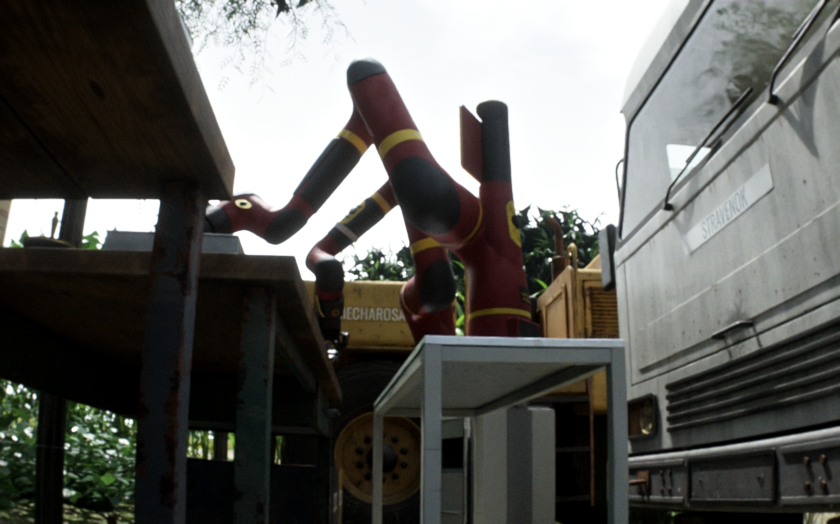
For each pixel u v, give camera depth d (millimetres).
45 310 1049
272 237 1608
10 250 825
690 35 2454
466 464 2657
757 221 1754
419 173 1387
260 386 825
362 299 4537
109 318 1084
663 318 2417
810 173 1475
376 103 1497
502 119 1583
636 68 3126
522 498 2576
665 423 2334
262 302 858
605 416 4826
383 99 1499
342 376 4385
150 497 469
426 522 1116
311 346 1257
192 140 483
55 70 381
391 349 4411
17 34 339
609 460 1208
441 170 1410
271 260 844
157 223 537
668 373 2348
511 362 1226
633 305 2747
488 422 2640
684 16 2477
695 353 2134
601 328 4697
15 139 466
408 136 1437
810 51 1444
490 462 2593
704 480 1858
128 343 1308
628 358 2772
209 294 909
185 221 538
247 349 838
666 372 2384
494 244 1480
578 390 4385
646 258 2620
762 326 1706
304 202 1624
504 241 1478
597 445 4759
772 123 1668
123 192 573
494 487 2568
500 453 2619
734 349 1863
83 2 320
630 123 3175
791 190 1569
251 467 793
